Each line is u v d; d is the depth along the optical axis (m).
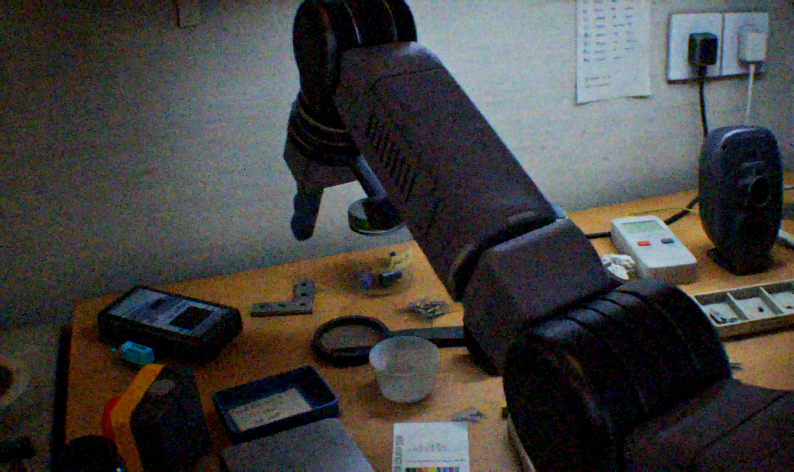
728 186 0.806
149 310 0.775
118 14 0.767
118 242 0.861
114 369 0.728
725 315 0.758
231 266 0.913
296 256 0.933
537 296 0.414
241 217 0.894
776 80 1.048
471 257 0.451
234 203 0.885
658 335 0.369
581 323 0.383
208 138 0.848
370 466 0.568
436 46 0.884
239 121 0.851
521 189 0.467
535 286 0.416
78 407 0.674
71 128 0.796
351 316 0.784
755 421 0.307
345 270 0.889
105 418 0.580
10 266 0.830
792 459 0.273
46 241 0.833
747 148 0.814
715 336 0.373
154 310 0.775
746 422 0.310
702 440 0.309
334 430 0.606
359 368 0.723
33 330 0.829
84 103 0.791
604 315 0.384
